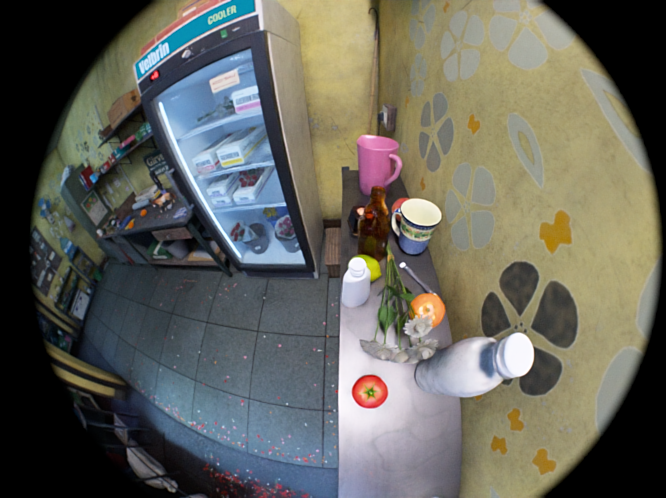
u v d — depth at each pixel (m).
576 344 0.066
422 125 0.419
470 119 0.220
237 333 1.289
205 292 1.515
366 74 0.853
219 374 1.054
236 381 1.040
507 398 0.134
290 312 1.422
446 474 0.133
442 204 0.379
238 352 1.190
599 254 0.055
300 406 0.968
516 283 0.169
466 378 0.139
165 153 0.580
